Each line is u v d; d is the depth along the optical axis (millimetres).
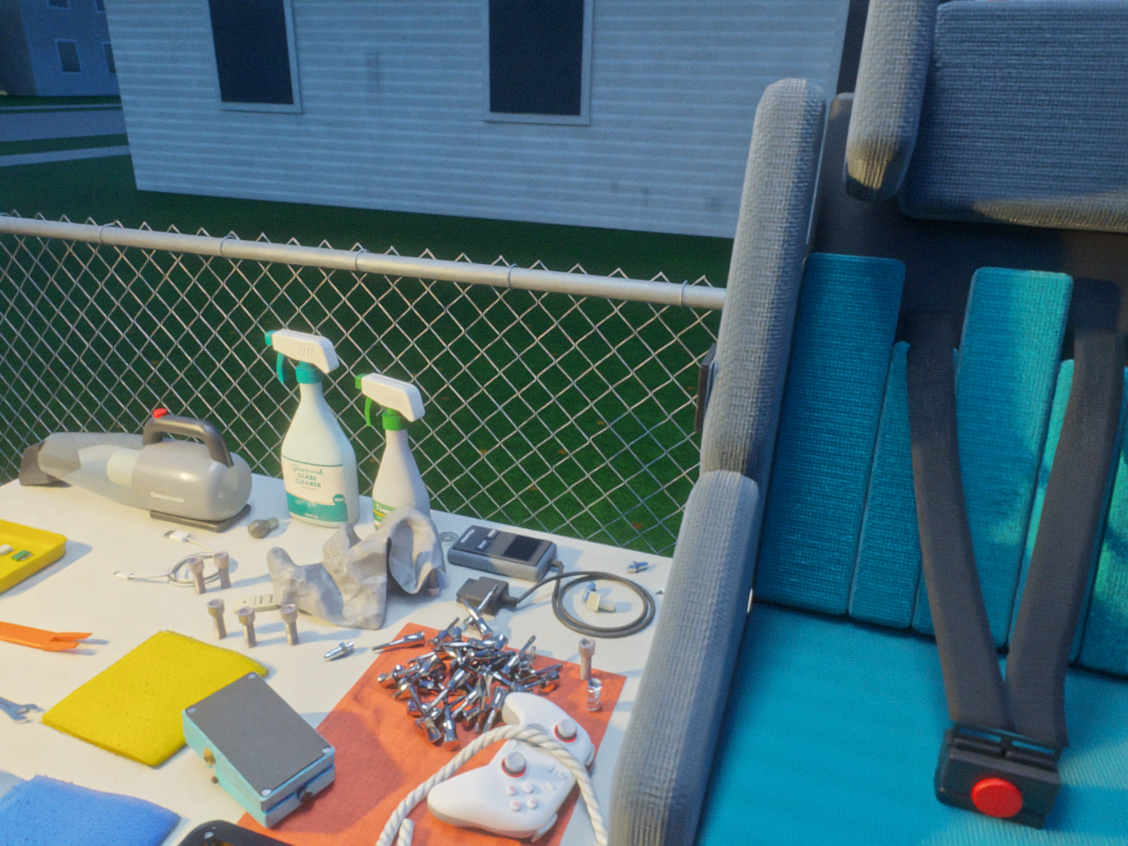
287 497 1131
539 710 752
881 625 686
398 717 794
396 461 1046
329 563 945
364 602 931
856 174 596
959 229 656
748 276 599
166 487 1076
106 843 643
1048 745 471
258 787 659
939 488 595
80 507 1159
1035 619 527
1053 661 510
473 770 685
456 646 837
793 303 619
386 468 1056
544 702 763
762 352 593
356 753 751
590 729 785
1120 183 587
